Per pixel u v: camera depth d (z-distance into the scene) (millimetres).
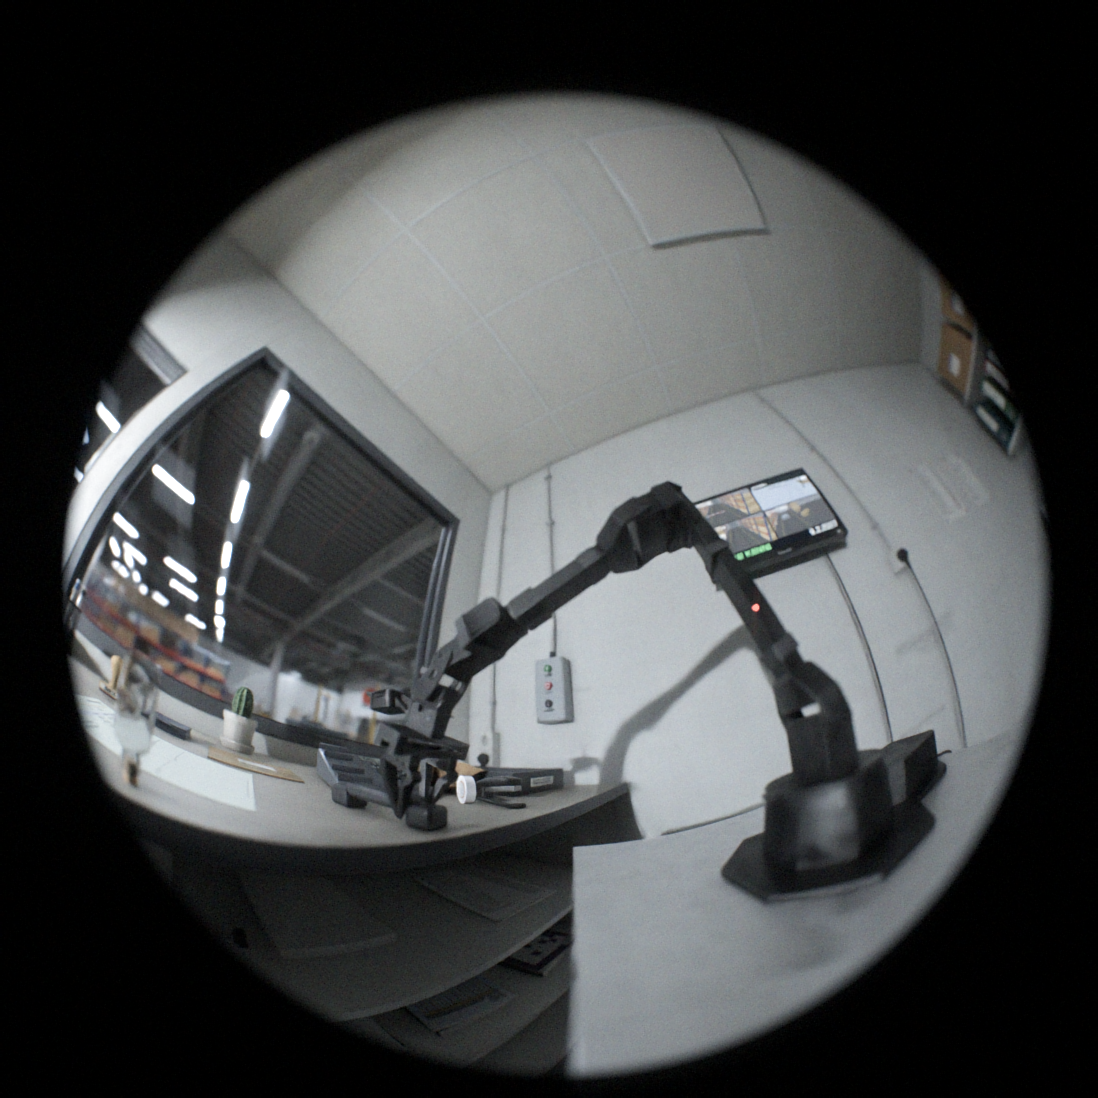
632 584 1046
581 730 884
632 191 395
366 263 565
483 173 316
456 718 1054
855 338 689
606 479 1374
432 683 327
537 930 290
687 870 191
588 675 967
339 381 862
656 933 98
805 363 956
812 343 839
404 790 246
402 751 251
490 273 751
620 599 1043
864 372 804
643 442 1376
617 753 794
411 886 399
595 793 574
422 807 254
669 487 330
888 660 474
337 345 839
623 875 210
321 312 685
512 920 321
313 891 214
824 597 669
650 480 1233
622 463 1374
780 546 716
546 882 512
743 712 672
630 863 241
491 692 1101
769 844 149
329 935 121
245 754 311
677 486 347
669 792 664
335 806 242
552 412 1378
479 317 922
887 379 697
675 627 895
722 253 591
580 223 567
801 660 211
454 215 481
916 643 424
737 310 823
